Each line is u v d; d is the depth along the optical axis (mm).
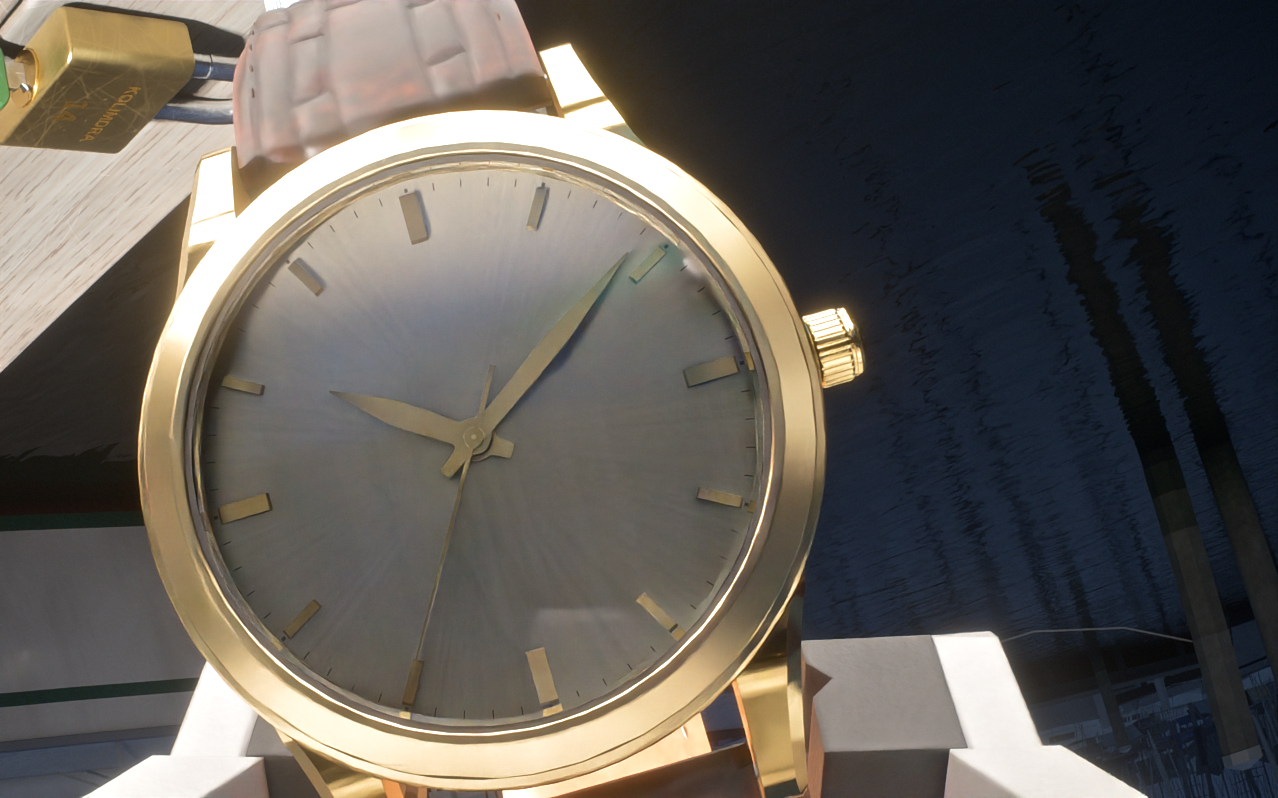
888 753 104
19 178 505
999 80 4628
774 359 90
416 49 104
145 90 440
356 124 101
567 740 88
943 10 4121
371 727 89
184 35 441
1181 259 6856
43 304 600
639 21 3834
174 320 94
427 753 89
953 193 5443
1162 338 8157
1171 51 4677
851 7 4001
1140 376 8881
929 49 4330
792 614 90
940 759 104
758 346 90
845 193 5217
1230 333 8440
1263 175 6007
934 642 116
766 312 91
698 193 93
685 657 88
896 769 105
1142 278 6995
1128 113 5091
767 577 89
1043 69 4617
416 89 101
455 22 105
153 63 431
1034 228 5994
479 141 93
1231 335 8491
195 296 94
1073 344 7814
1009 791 98
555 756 88
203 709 111
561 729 88
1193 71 4862
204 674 115
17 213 527
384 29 106
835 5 3972
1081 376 8511
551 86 100
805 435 90
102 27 422
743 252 92
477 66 101
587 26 3799
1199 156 5637
